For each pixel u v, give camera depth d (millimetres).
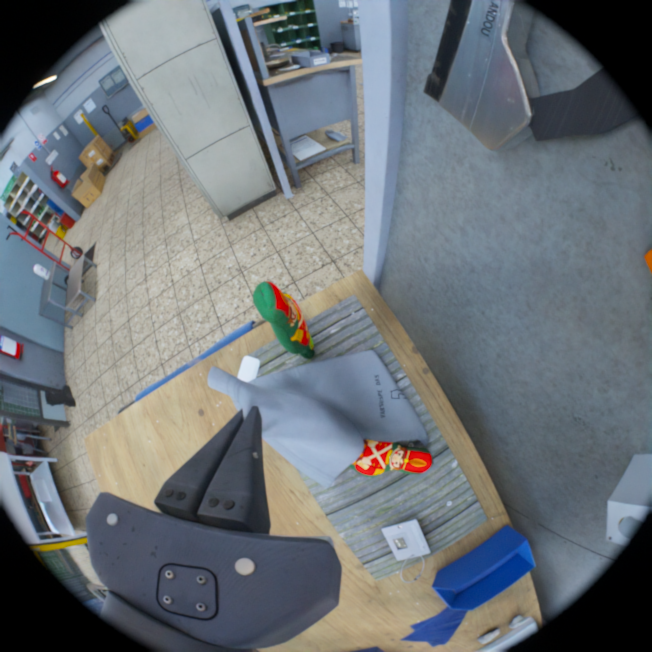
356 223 1465
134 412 368
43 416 957
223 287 1431
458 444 301
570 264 104
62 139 1494
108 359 1391
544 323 151
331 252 1417
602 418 97
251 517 63
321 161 1705
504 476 319
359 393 338
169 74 525
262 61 686
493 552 190
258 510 70
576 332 117
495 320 218
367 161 246
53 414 1104
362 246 1408
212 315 1380
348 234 1445
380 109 164
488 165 128
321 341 372
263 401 151
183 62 506
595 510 81
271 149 1192
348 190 1565
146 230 1748
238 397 131
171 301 1455
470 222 184
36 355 1090
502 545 191
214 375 136
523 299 166
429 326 388
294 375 356
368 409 323
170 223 1712
